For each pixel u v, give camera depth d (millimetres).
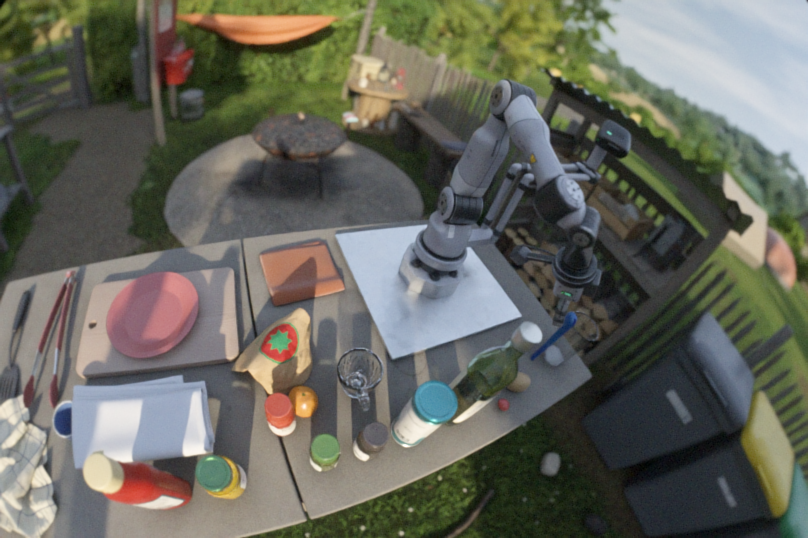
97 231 1505
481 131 482
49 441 261
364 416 500
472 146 500
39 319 376
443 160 2687
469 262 831
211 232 1792
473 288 766
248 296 603
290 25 3095
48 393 308
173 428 335
